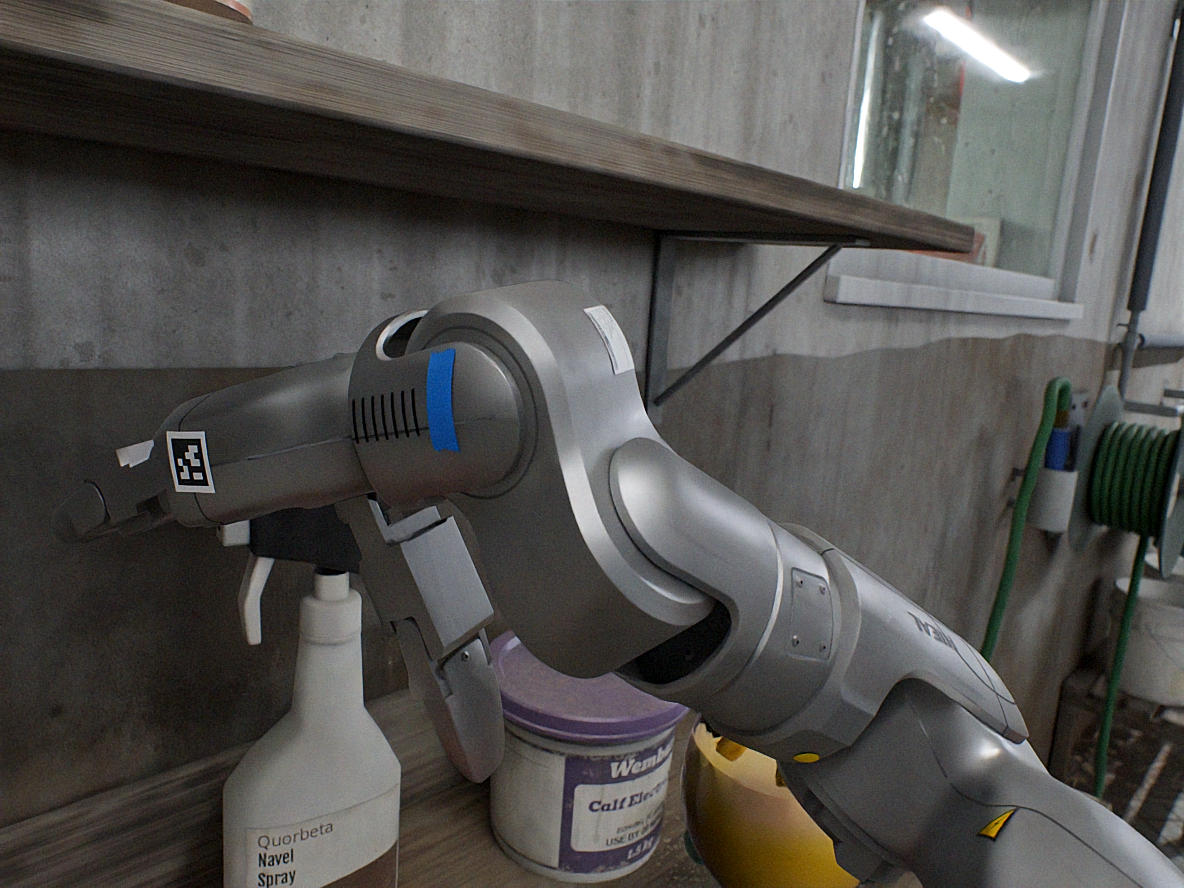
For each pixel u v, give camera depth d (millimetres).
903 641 246
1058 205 1750
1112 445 1818
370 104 294
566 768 553
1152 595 2406
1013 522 1532
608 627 203
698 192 436
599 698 572
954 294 1248
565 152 364
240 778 457
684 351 826
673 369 815
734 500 228
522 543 209
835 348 1049
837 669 233
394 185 527
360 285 558
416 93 306
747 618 216
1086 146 1744
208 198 478
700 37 763
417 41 557
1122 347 2091
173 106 288
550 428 203
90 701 476
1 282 414
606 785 557
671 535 202
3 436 424
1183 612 2171
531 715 546
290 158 420
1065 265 1788
